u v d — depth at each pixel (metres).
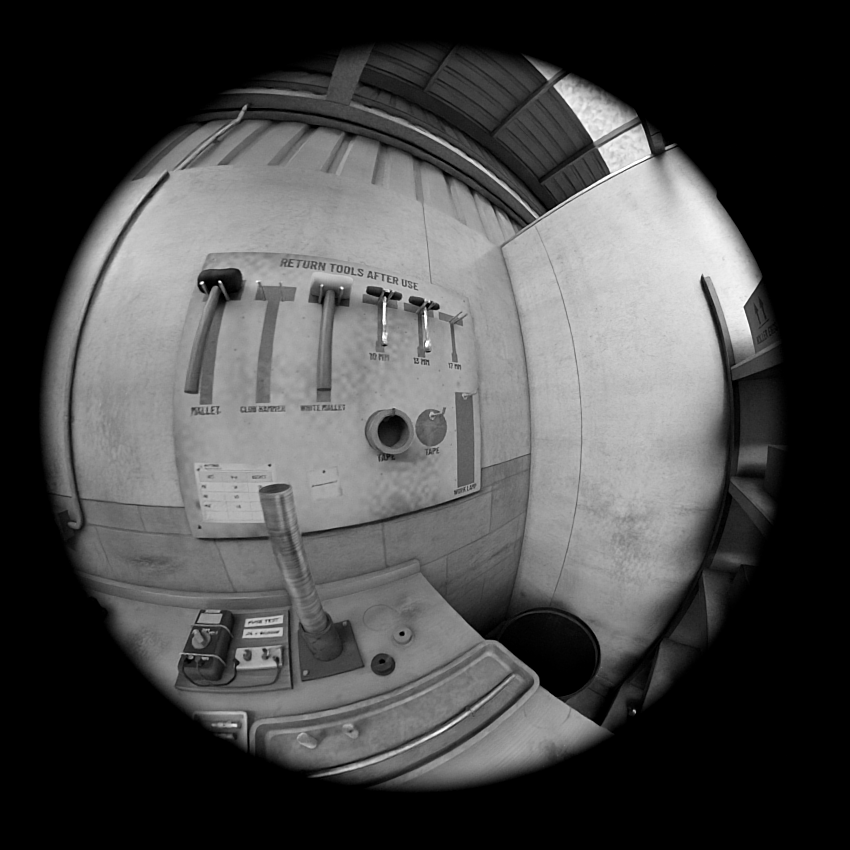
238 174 0.227
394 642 0.257
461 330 0.618
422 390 0.536
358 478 0.443
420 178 0.717
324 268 0.405
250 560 0.309
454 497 0.580
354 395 0.446
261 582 0.312
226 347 0.302
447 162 0.776
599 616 0.378
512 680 0.136
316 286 0.357
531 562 0.761
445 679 0.167
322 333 0.362
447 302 0.596
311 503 0.386
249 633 0.191
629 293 0.382
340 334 0.431
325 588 0.372
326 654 0.192
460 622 0.307
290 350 0.375
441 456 0.559
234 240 0.287
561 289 0.623
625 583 0.346
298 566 0.212
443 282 0.617
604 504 0.508
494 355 0.724
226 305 0.293
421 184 0.716
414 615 0.339
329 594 0.373
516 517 0.787
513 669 0.160
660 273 0.258
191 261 0.232
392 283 0.500
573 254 0.527
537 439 0.806
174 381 0.248
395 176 0.601
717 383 0.168
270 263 0.336
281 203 0.334
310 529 0.379
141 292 0.162
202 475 0.268
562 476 0.686
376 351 0.475
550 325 0.705
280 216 0.341
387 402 0.486
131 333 0.165
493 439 0.700
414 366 0.526
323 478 0.403
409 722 0.087
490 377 0.704
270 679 0.112
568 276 0.578
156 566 0.162
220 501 0.283
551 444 0.742
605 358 0.515
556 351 0.699
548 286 0.674
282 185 0.320
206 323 0.241
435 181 0.738
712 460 0.180
